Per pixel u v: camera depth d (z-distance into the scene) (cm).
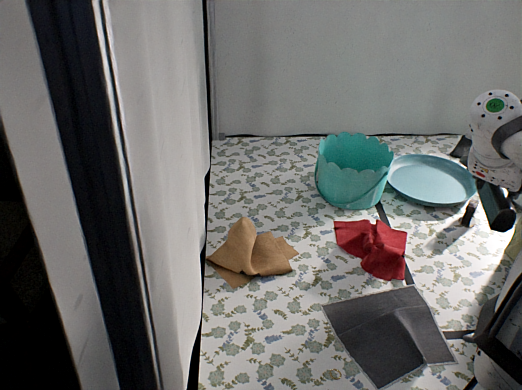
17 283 137.9
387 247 99.7
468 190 125.8
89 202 18.1
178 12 62.8
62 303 21.9
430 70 141.5
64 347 173.0
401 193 121.1
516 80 145.8
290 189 126.0
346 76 141.2
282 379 79.4
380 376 80.1
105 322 21.9
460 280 99.4
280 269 99.0
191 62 84.0
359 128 150.9
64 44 15.2
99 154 17.0
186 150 70.4
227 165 135.5
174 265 63.1
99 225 19.0
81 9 14.2
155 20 49.4
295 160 138.5
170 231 59.3
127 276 20.4
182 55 66.6
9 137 16.8
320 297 94.7
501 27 135.1
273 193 124.4
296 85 142.3
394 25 134.1
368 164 128.6
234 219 114.9
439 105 148.0
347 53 137.3
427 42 137.0
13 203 168.2
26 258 146.0
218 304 92.6
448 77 143.3
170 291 50.9
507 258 105.3
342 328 88.3
